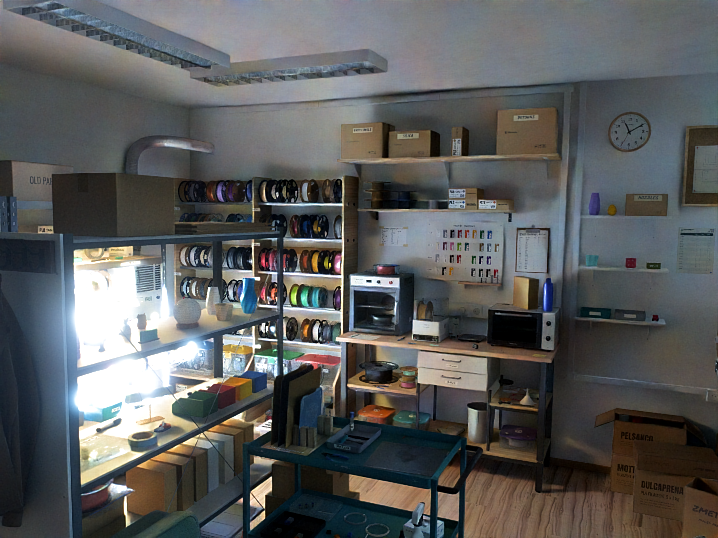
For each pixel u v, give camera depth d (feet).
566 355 14.320
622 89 13.403
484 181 14.750
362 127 14.983
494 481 13.683
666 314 13.416
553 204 14.165
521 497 12.921
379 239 15.944
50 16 8.955
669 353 13.454
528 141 13.469
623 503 12.707
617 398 13.953
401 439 8.399
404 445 8.174
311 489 9.423
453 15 9.260
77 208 7.126
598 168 13.723
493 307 13.943
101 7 8.903
